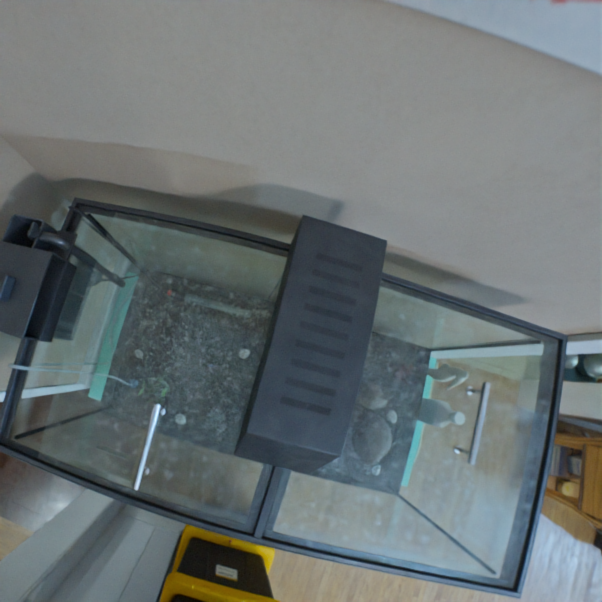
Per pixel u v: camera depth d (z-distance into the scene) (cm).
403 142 21.3
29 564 78.3
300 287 27.7
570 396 125.4
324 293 27.6
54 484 155.8
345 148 24.0
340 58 16.5
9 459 158.0
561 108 14.5
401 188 26.6
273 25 15.6
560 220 22.6
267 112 22.6
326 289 27.6
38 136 33.1
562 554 142.5
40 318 35.7
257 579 98.8
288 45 16.6
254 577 99.6
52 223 50.3
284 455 29.2
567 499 118.1
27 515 153.6
